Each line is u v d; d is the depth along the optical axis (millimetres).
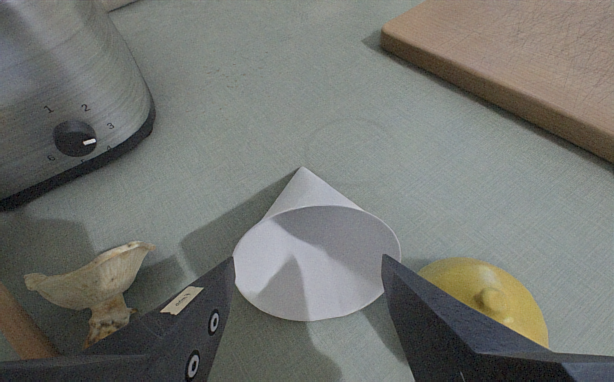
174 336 78
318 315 157
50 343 150
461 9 276
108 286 148
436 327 81
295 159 222
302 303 160
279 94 267
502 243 168
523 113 213
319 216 190
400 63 271
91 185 231
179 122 261
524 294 122
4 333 150
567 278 154
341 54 290
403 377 139
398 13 320
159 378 72
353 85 261
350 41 301
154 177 228
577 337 139
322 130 235
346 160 215
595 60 216
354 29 312
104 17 227
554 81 209
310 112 248
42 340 148
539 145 203
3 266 199
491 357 61
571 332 141
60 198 228
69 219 215
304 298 162
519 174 192
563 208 176
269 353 151
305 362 147
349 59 284
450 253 169
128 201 218
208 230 196
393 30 270
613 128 181
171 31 358
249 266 145
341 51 293
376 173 206
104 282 145
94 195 225
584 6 255
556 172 189
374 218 125
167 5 401
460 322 77
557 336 141
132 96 227
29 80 176
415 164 206
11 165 199
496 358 60
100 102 206
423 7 286
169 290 176
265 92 271
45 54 173
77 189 231
